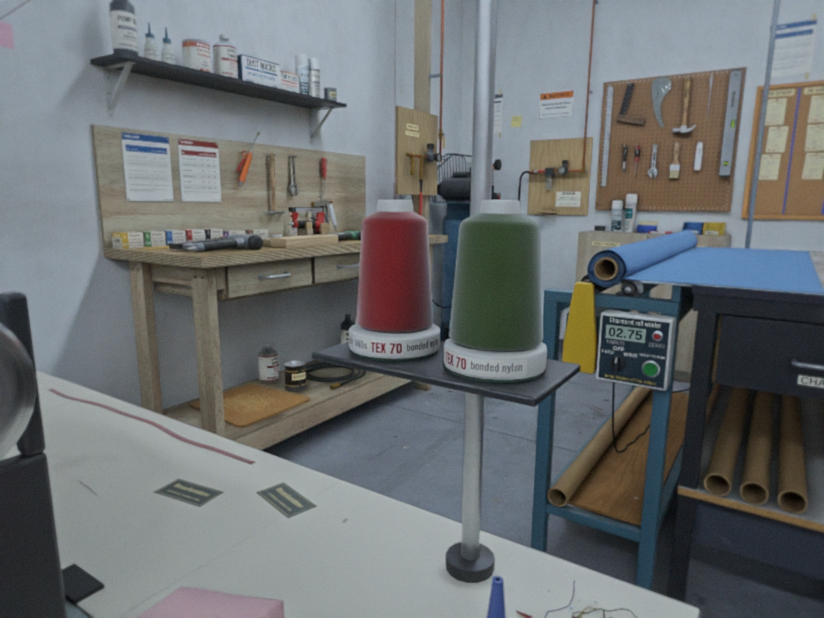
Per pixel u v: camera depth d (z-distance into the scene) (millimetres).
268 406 2368
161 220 2302
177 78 2244
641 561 1541
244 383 2702
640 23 3495
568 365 394
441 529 554
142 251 1992
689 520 1433
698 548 1783
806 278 1460
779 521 1357
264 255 2031
